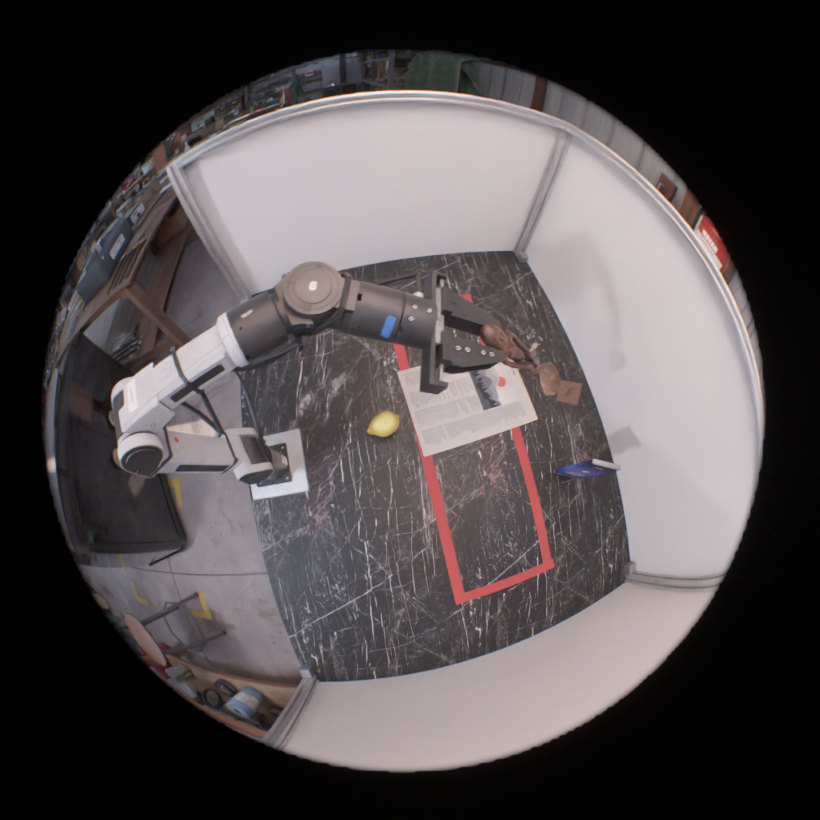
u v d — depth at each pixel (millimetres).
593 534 589
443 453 649
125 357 1272
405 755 163
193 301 1744
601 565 562
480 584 561
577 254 590
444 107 338
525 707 246
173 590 1135
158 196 1046
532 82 575
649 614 320
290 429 657
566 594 544
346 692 415
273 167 410
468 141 438
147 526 941
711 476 297
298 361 709
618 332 542
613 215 407
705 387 309
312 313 248
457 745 180
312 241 663
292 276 242
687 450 376
